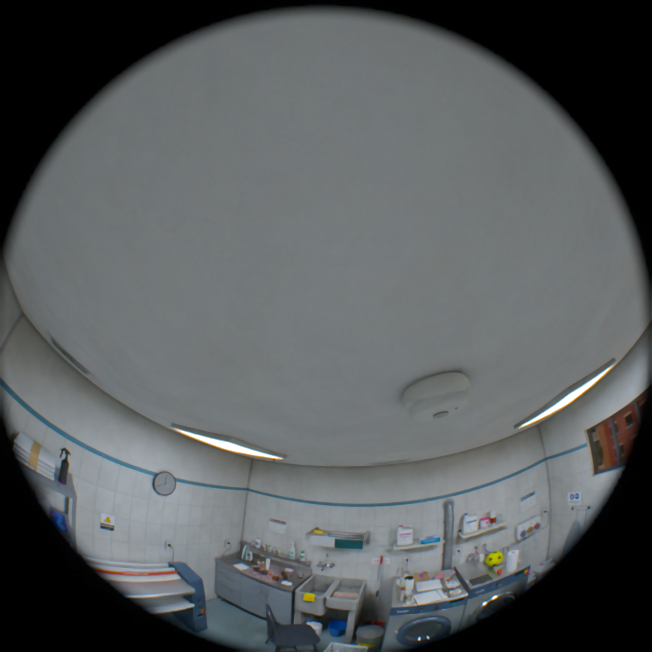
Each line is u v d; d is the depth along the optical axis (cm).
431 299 13.9
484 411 38.9
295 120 5.7
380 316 15.7
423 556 105.0
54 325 23.1
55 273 9.9
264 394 30.1
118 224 8.6
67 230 6.5
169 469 135.0
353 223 10.2
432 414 23.4
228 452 229.2
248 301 15.3
